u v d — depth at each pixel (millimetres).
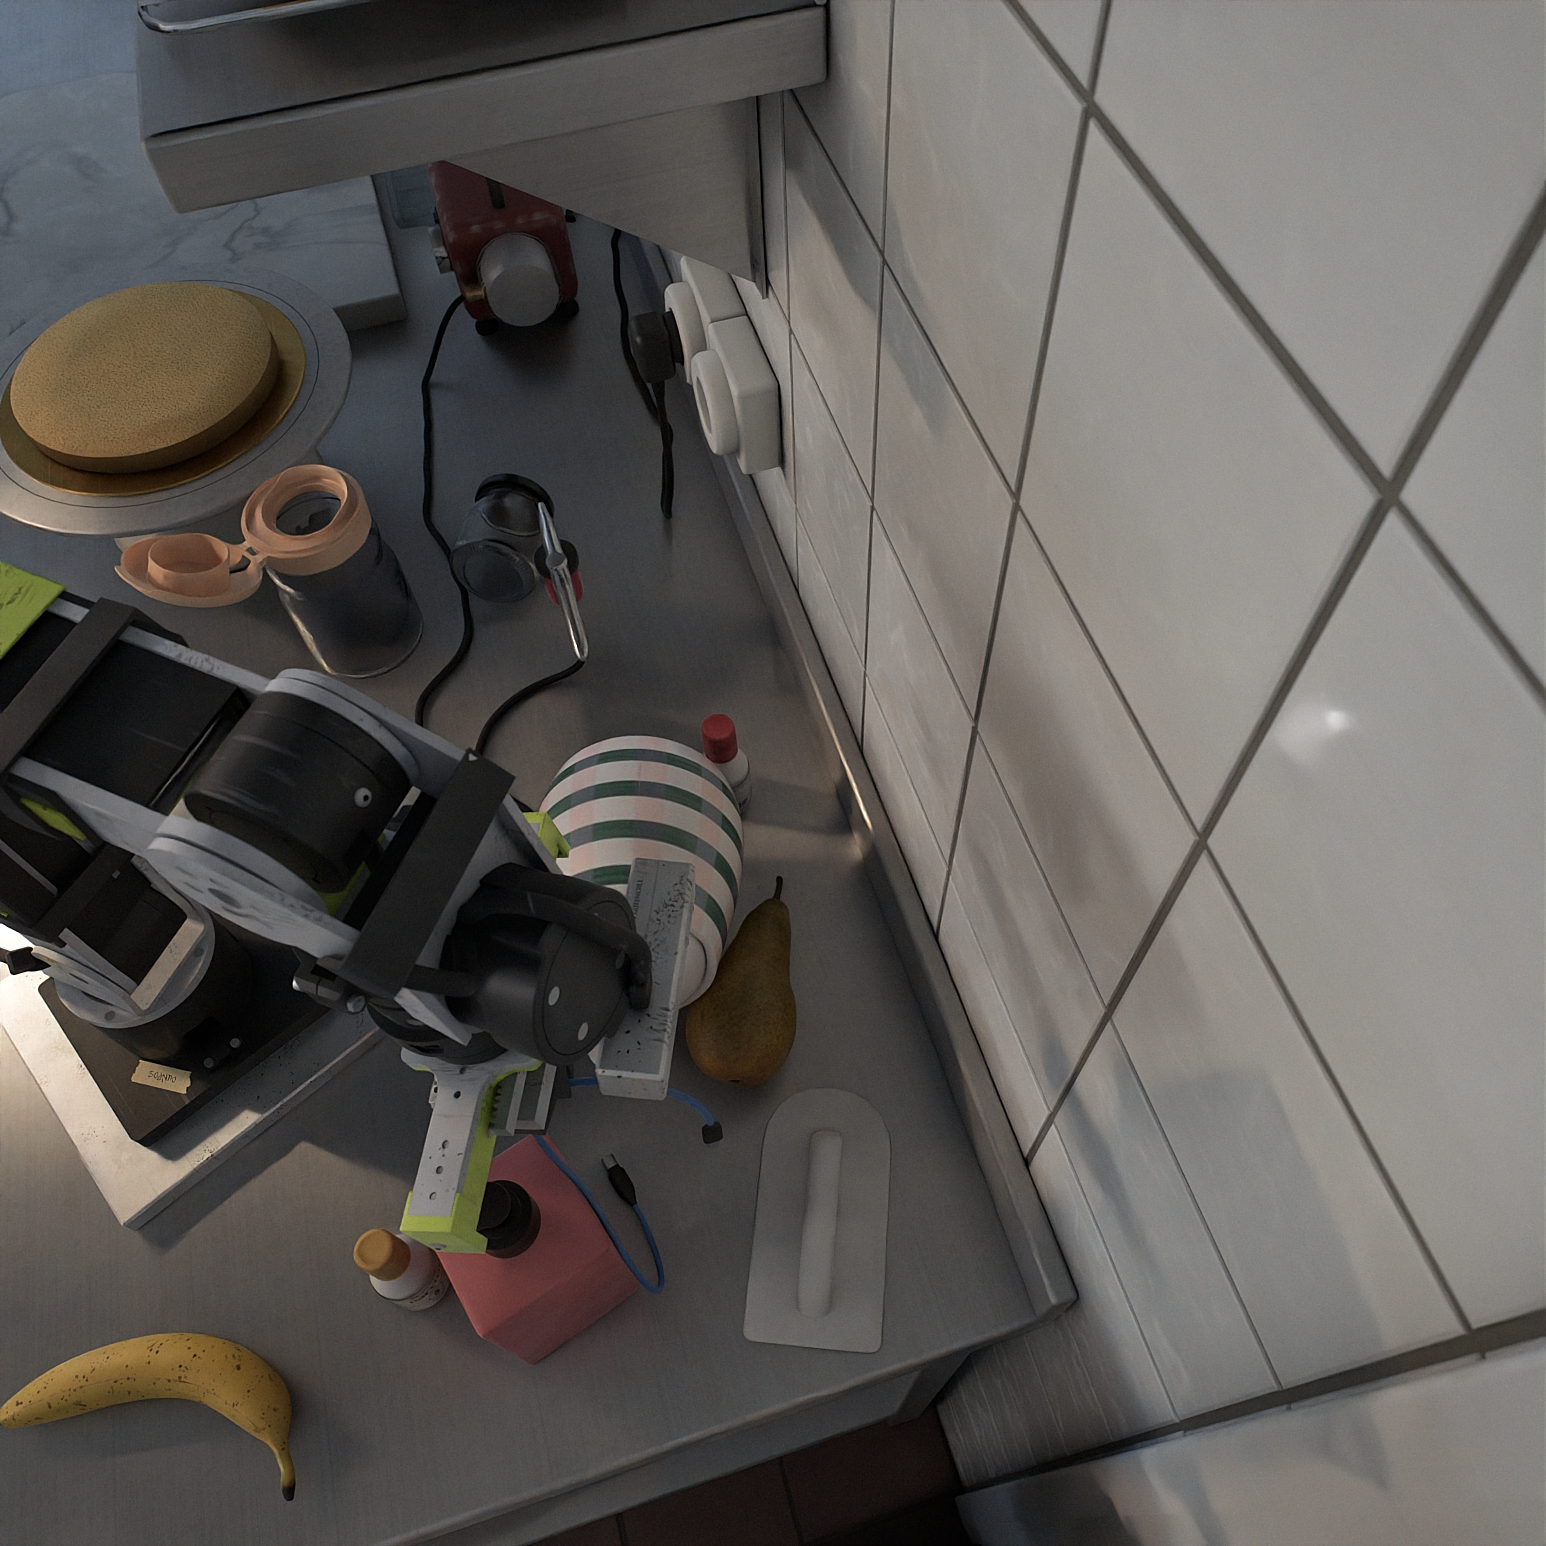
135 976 701
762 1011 759
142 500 924
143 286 1015
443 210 1112
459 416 1138
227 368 960
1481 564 234
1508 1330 296
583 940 411
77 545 1072
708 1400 717
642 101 518
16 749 380
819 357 685
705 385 816
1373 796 289
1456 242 219
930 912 793
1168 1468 554
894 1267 750
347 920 407
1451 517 239
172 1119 784
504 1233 611
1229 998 394
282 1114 807
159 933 709
